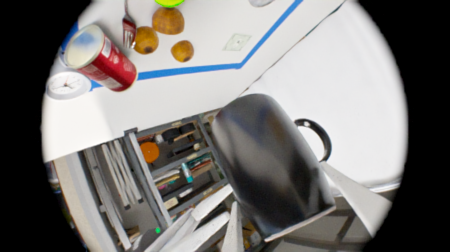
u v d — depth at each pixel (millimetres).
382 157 518
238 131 128
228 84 737
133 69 293
